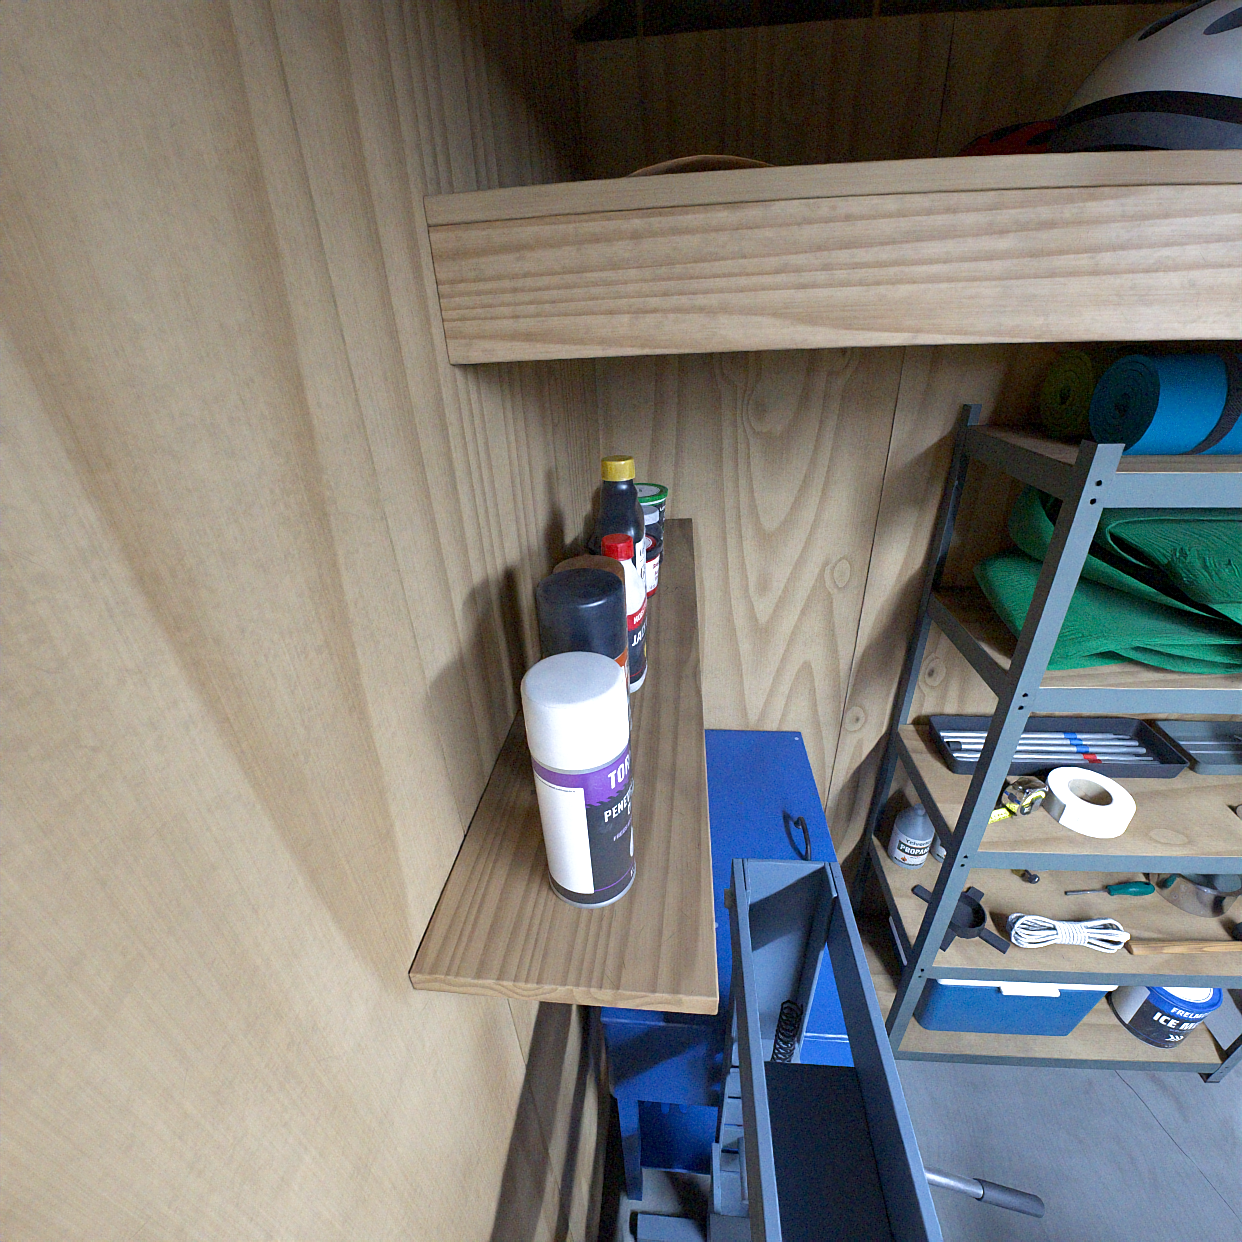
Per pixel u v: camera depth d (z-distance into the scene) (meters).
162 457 0.185
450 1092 0.425
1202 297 0.351
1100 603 0.949
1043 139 0.588
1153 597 0.873
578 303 0.392
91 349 0.160
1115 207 0.335
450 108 0.413
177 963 0.190
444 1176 0.411
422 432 0.378
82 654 0.160
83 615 0.160
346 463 0.291
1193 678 0.921
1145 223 0.336
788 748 1.451
